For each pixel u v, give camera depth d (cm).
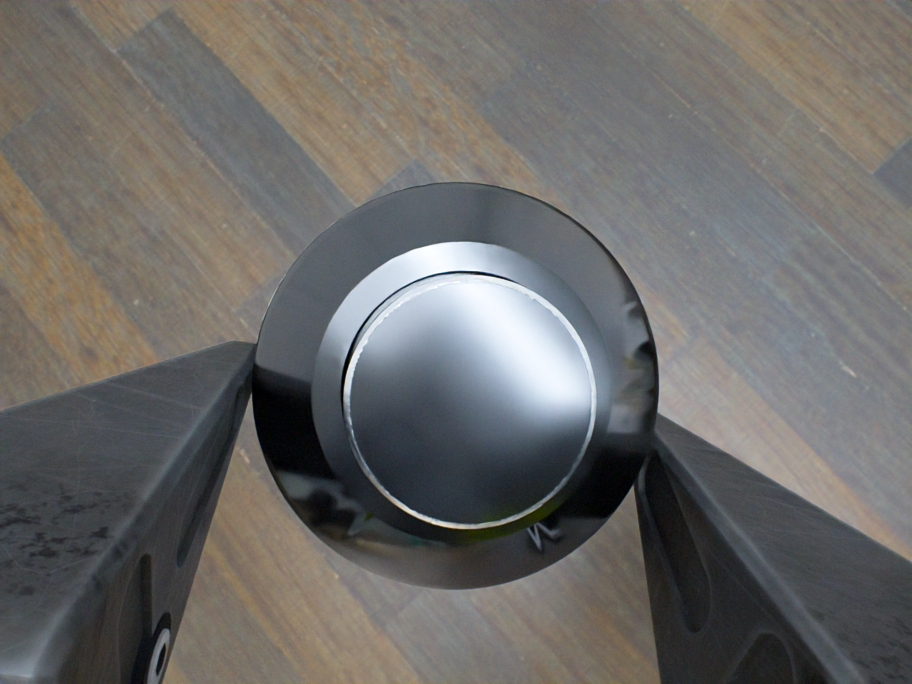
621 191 14.9
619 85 15.4
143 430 6.7
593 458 8.2
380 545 8.2
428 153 15.3
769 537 7.1
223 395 7.9
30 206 15.5
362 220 8.4
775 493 8.3
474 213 8.3
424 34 15.9
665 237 14.7
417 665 13.3
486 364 7.1
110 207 15.4
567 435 7.2
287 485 8.4
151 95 15.9
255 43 16.0
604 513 8.7
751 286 14.4
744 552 6.9
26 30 16.4
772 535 7.2
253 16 16.2
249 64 15.9
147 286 15.0
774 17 15.5
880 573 6.8
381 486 7.1
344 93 15.7
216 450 8.1
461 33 15.8
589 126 15.2
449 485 7.1
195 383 8.0
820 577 6.5
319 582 13.6
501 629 13.3
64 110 15.9
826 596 6.2
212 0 16.3
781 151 14.9
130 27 16.3
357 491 8.0
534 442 7.2
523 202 8.6
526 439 7.2
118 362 14.7
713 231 14.6
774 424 13.8
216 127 15.7
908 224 14.5
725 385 14.0
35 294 15.1
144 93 15.9
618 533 13.6
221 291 14.9
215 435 7.5
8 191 15.6
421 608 13.5
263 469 14.1
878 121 14.9
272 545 13.8
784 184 14.8
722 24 15.6
